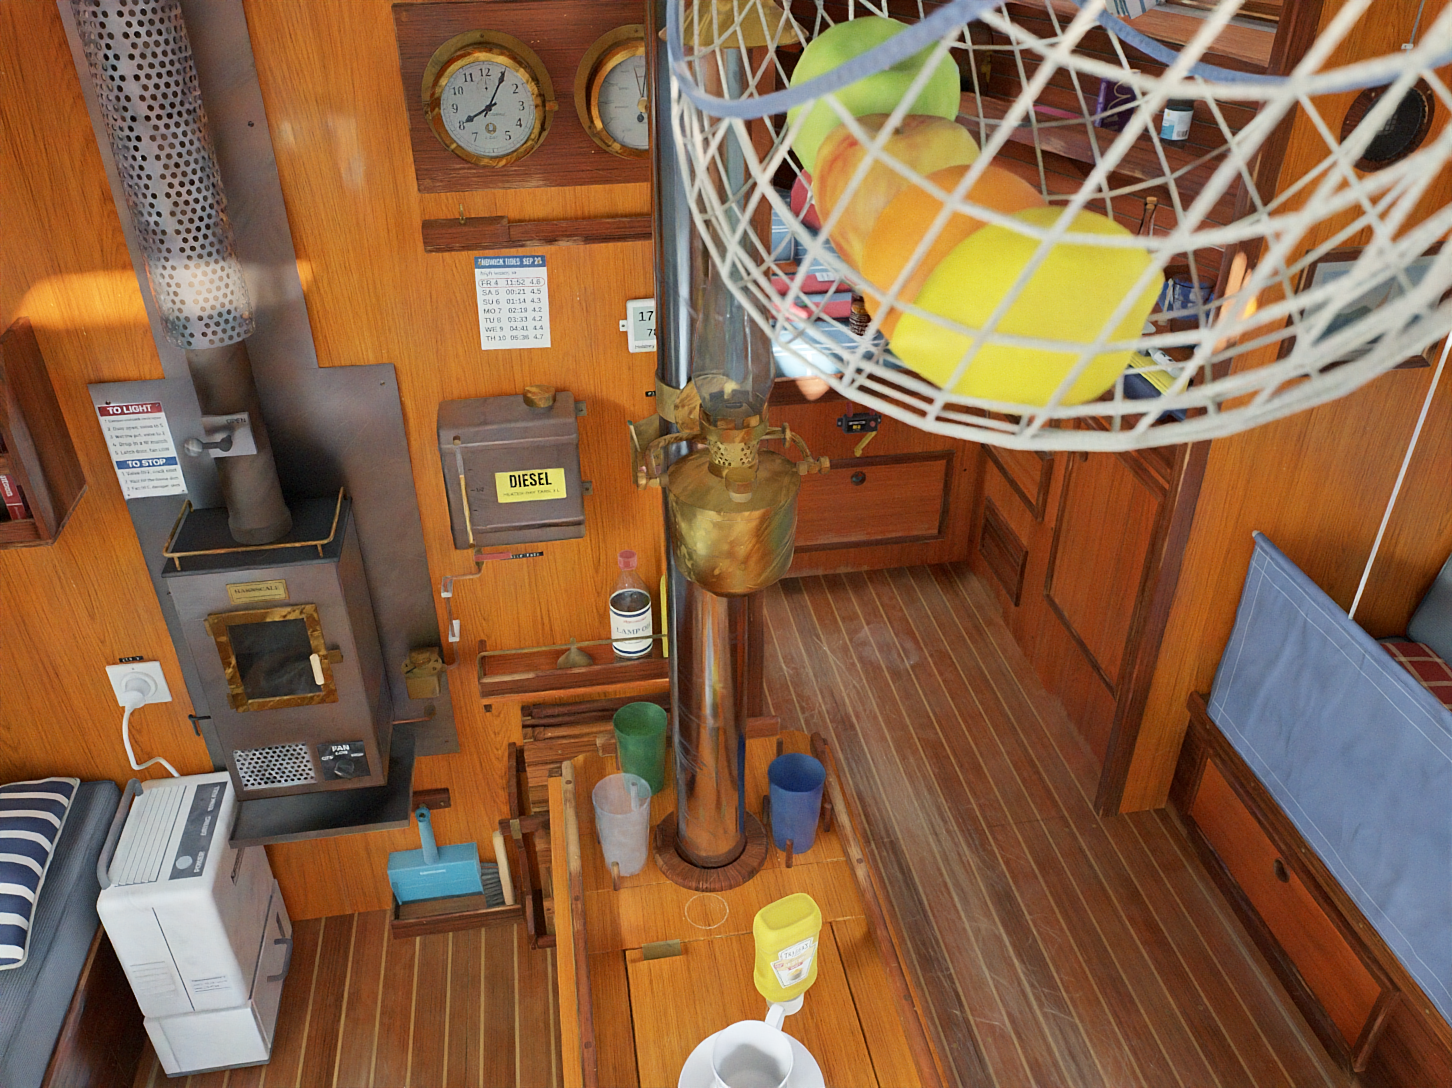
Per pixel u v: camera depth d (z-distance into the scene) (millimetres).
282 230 1550
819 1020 1261
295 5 1423
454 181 1551
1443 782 1648
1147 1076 1976
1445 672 2093
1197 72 409
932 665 2919
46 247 1526
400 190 1560
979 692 2829
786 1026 1256
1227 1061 1999
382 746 1837
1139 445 299
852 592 3190
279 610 1633
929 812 2495
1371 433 2047
